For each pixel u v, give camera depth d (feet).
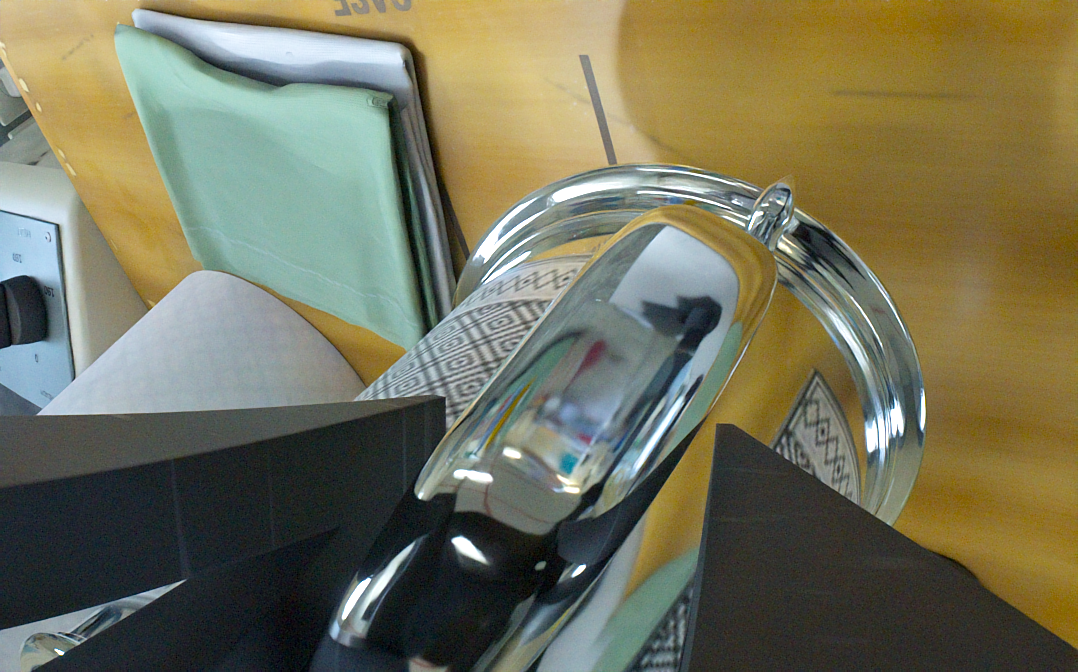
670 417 0.167
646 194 0.480
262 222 1.031
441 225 0.894
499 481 0.167
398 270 0.895
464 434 0.176
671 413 0.167
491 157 0.808
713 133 0.636
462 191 0.861
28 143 1.833
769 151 0.610
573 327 0.183
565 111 0.721
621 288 0.188
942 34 0.466
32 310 1.537
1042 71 0.421
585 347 0.179
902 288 0.584
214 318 1.211
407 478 0.258
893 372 0.396
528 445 0.168
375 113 0.786
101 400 1.124
